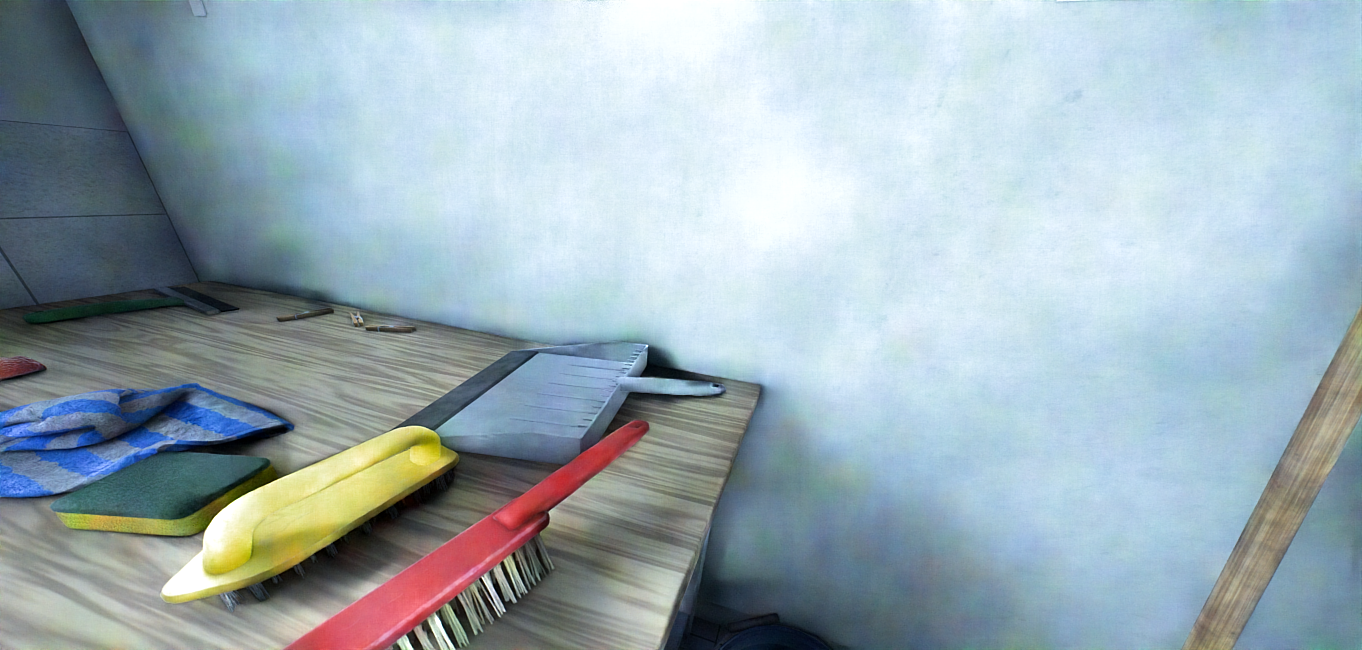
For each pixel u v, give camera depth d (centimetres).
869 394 55.1
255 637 23.6
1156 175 37.8
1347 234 35.8
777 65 42.7
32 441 34.4
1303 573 48.7
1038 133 38.9
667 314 58.9
